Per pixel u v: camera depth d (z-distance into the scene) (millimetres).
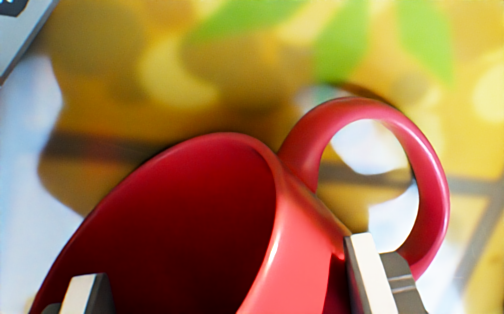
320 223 172
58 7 173
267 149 175
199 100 199
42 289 184
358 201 240
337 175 231
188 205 211
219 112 204
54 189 196
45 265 207
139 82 190
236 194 211
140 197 203
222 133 190
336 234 178
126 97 191
